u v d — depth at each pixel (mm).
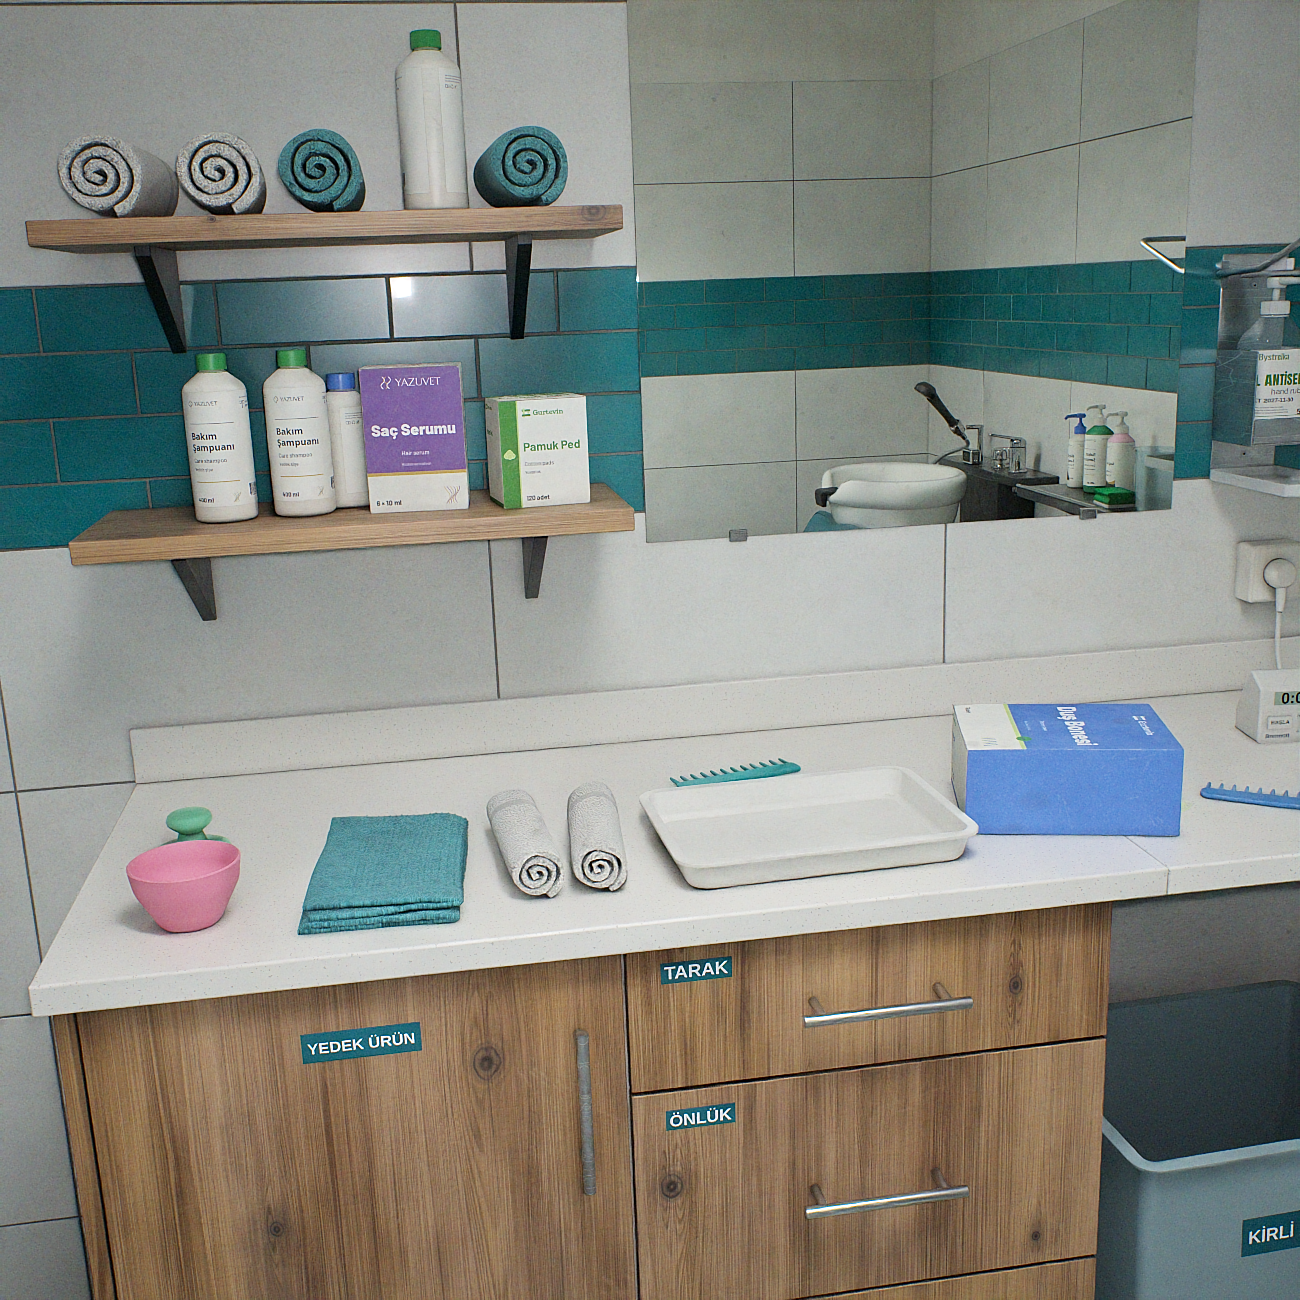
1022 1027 1469
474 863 1505
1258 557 1952
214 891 1346
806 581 1891
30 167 1622
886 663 1937
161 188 1531
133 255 1662
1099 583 1962
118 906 1429
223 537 1523
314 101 1656
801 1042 1430
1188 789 1644
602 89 1705
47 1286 1947
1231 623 2010
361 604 1801
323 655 1808
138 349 1689
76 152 1425
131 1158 1340
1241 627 2014
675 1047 1408
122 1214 1352
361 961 1310
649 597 1861
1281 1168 1666
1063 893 1416
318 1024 1340
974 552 1921
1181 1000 1990
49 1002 1271
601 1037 1392
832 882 1424
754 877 1419
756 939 1395
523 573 1826
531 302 1749
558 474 1627
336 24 1640
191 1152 1349
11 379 1671
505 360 1760
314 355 1721
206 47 1624
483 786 1741
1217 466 1948
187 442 1584
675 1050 1409
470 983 1356
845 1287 1507
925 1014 1446
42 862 1810
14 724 1764
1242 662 2015
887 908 1388
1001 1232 1524
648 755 1835
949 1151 1489
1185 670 2003
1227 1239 1680
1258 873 1448
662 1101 1419
